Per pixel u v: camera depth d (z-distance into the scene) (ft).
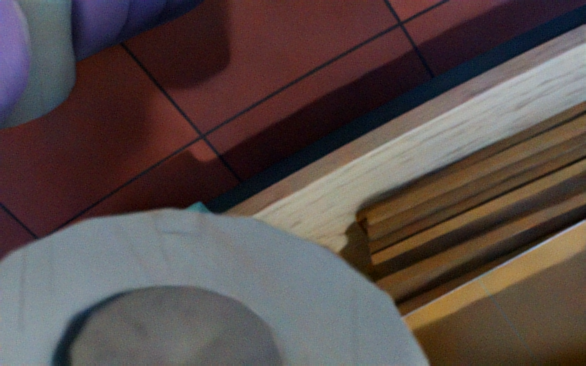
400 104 1.701
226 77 1.653
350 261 1.545
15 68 0.222
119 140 1.736
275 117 1.738
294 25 1.579
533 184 1.255
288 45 1.612
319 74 1.669
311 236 1.492
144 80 1.634
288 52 1.624
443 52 1.652
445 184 1.348
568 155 1.273
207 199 1.882
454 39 1.630
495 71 1.316
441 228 1.299
